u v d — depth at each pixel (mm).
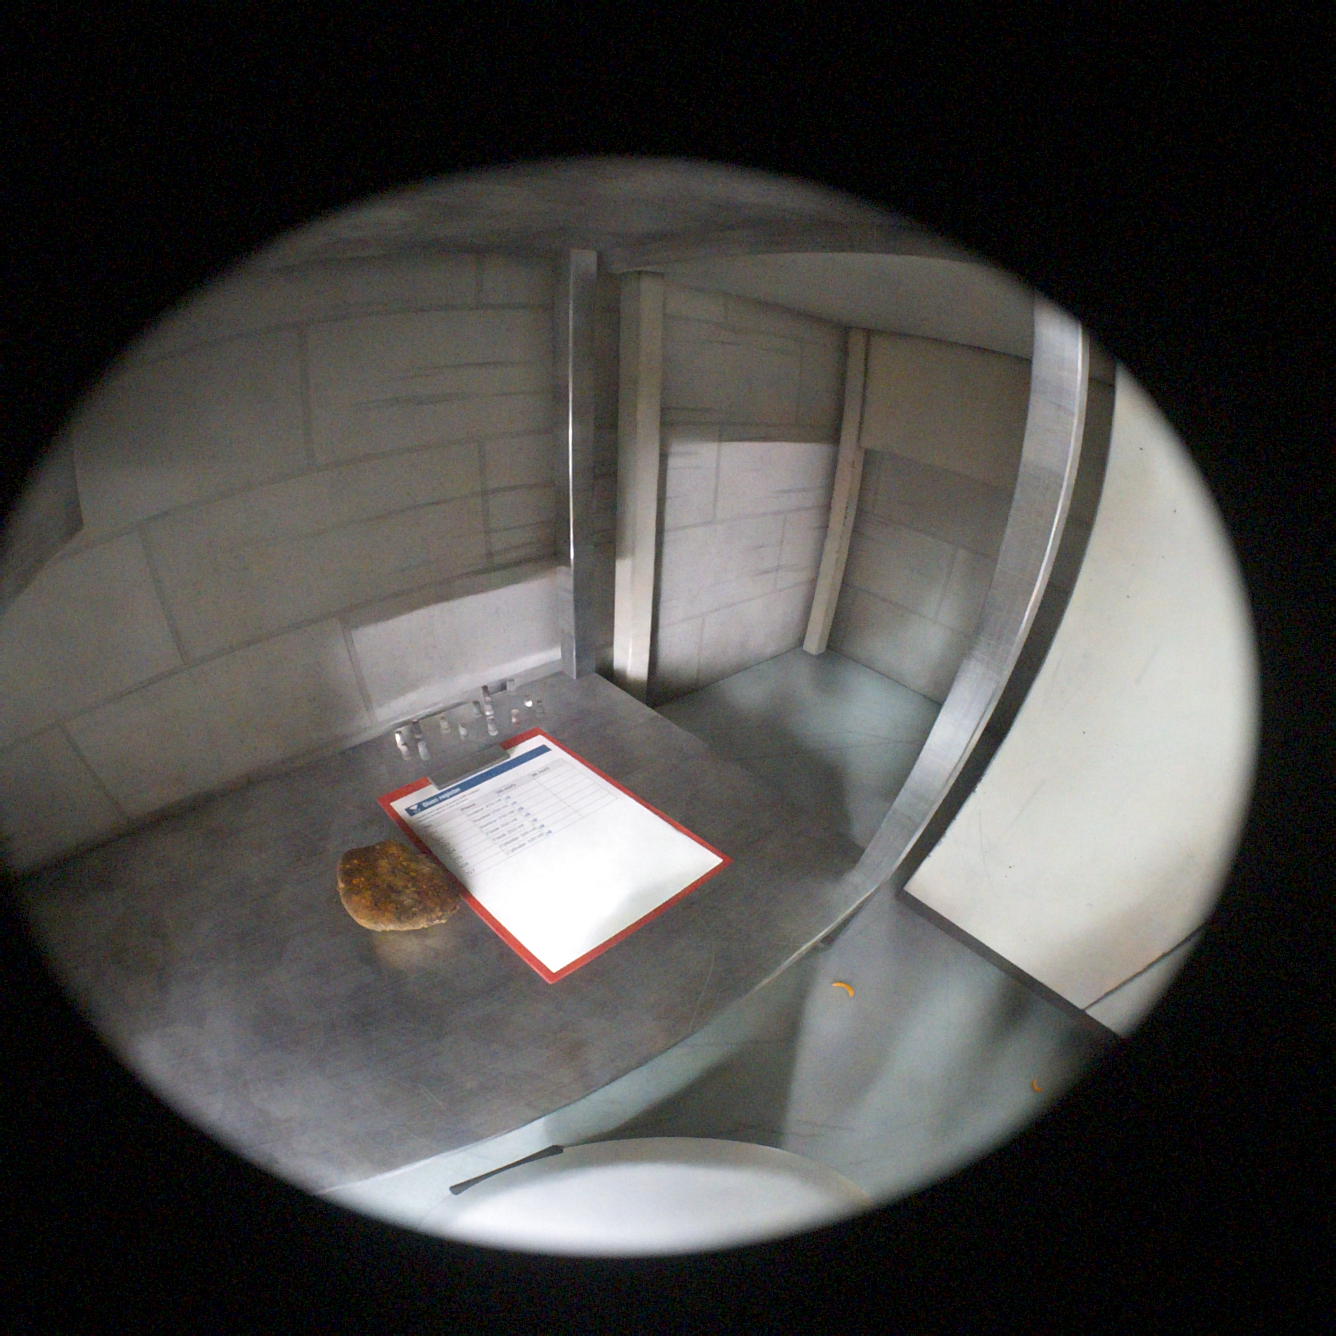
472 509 654
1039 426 236
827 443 975
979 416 720
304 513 526
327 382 446
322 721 688
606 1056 379
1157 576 268
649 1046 388
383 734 762
